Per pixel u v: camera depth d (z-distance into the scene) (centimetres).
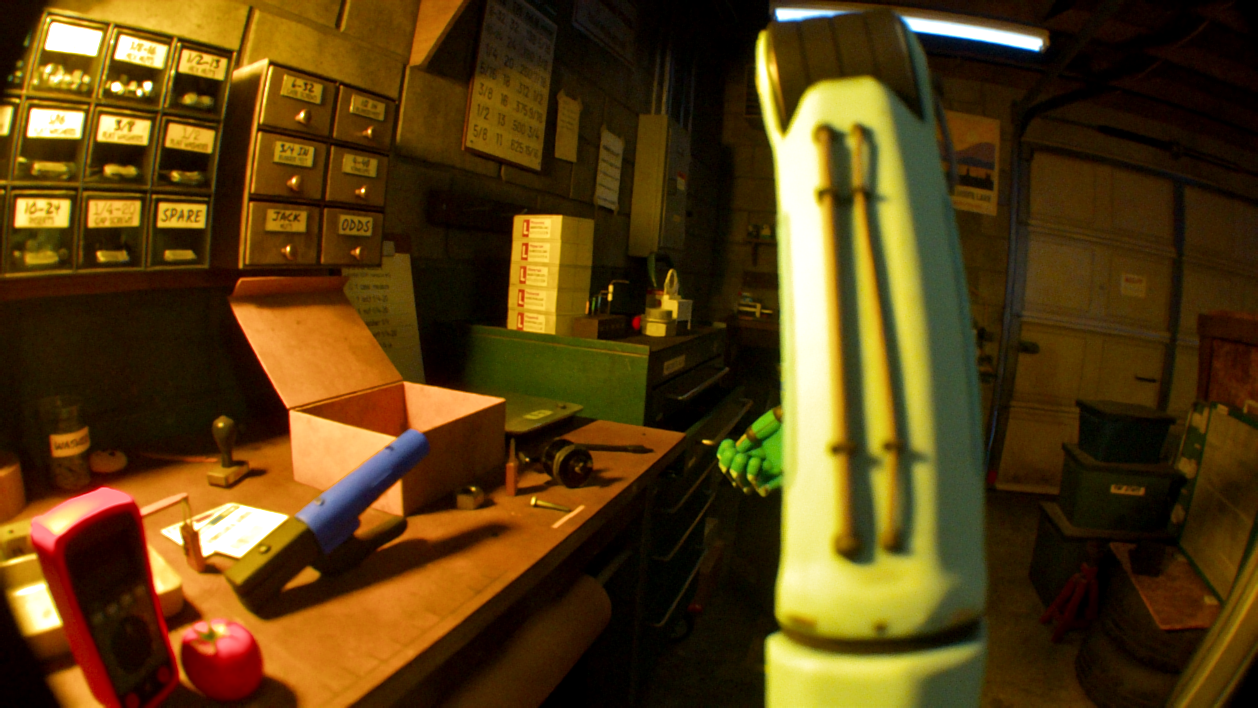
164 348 67.5
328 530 43.0
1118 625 124.8
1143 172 276.7
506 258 157.7
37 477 43.2
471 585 47.8
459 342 121.1
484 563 52.0
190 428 72.8
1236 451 113.0
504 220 149.4
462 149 131.0
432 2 106.0
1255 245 250.9
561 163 179.3
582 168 193.3
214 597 36.5
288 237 70.7
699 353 144.9
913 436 23.4
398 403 83.0
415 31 108.6
